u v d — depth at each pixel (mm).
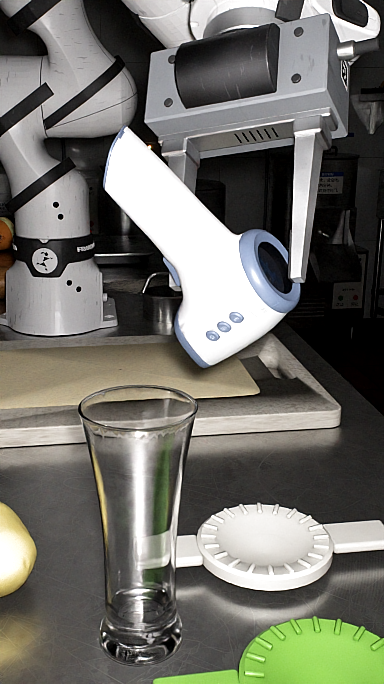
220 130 496
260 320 454
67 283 1080
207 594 506
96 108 1011
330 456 712
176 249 442
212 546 528
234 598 502
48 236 1056
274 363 957
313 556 519
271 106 470
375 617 485
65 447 725
